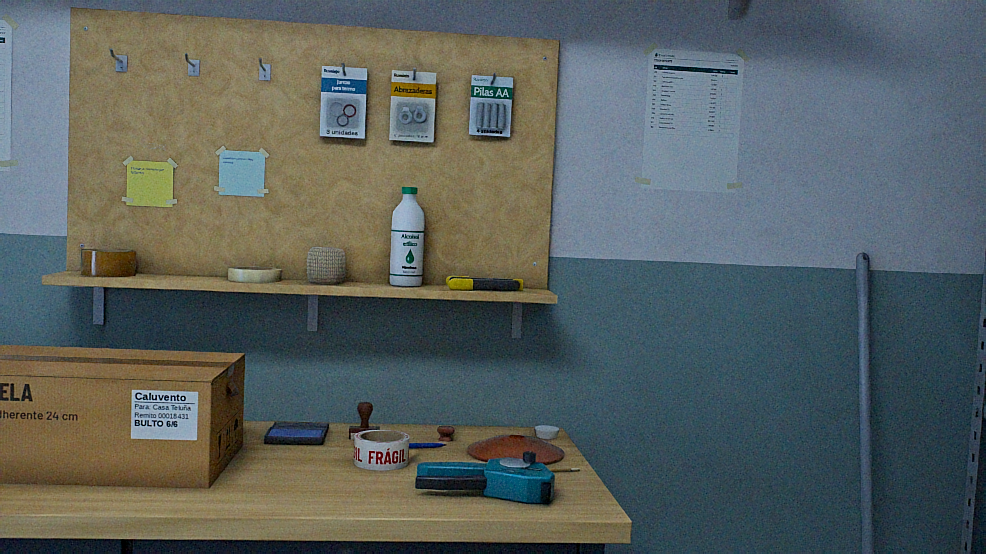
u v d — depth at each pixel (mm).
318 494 1459
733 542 2070
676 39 1974
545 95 1936
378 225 1920
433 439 1840
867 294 2020
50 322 1883
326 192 1904
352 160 1904
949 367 2093
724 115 1995
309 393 1948
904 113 2038
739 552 2073
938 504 2114
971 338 2093
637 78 1971
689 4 1971
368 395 1961
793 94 2009
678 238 2006
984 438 2058
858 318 2025
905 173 2048
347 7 1899
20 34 1837
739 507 2065
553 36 1947
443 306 1964
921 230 2062
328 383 1951
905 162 2047
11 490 1409
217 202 1883
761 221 2022
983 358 2020
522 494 1461
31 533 1312
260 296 1923
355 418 1962
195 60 1856
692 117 1988
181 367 1541
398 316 1956
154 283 1756
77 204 1855
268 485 1493
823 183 2031
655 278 2007
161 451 1453
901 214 2054
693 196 2003
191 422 1453
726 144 2000
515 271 1956
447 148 1923
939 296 2078
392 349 1959
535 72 1930
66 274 1778
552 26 1945
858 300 2028
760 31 1992
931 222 2063
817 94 2015
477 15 1927
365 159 1907
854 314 2060
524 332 1986
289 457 1662
